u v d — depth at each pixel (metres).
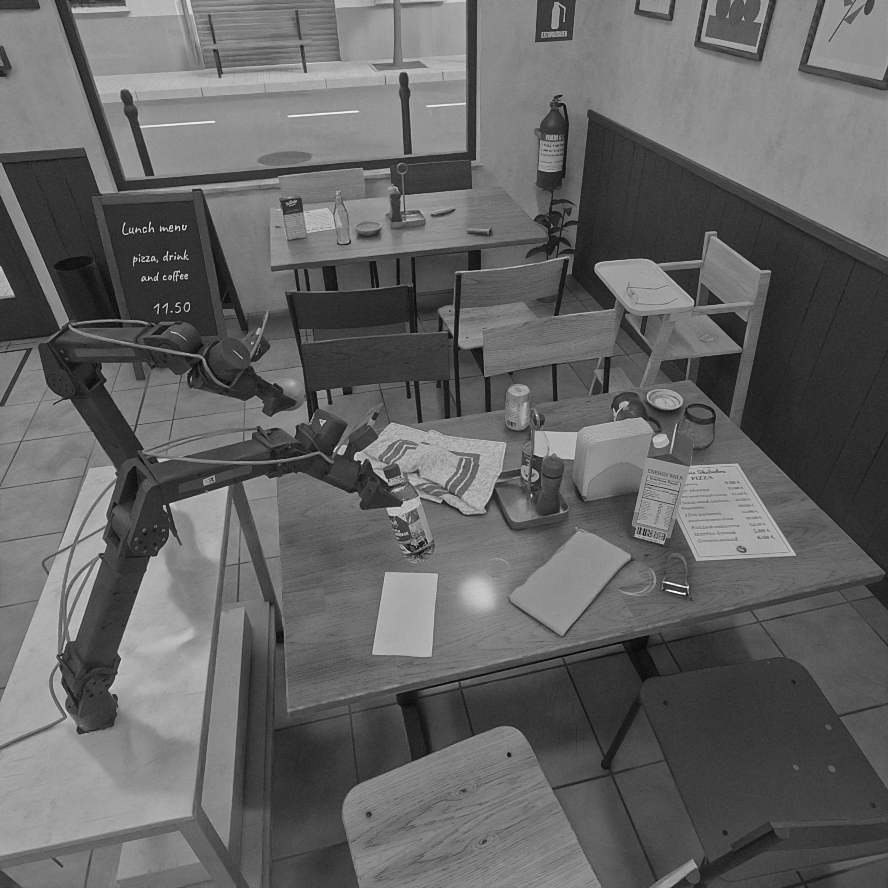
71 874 1.563
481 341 2.665
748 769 1.280
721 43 2.483
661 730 1.347
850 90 1.956
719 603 1.243
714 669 1.455
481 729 1.823
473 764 1.300
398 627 1.213
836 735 1.330
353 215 3.060
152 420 3.054
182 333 1.111
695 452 1.605
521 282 2.470
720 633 2.054
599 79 3.489
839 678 1.922
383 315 2.377
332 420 1.116
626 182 3.352
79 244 3.469
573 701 1.883
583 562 1.317
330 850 1.590
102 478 1.527
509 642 1.185
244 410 3.104
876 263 1.934
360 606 1.257
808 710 1.374
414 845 1.187
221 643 1.696
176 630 1.182
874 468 2.074
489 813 1.227
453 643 1.186
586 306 3.886
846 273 2.062
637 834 1.603
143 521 0.907
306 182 3.478
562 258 2.462
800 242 2.234
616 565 1.309
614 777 1.712
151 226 3.053
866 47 1.876
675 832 1.604
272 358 3.486
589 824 1.622
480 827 1.208
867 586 2.176
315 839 1.610
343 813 1.233
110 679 1.003
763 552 1.341
